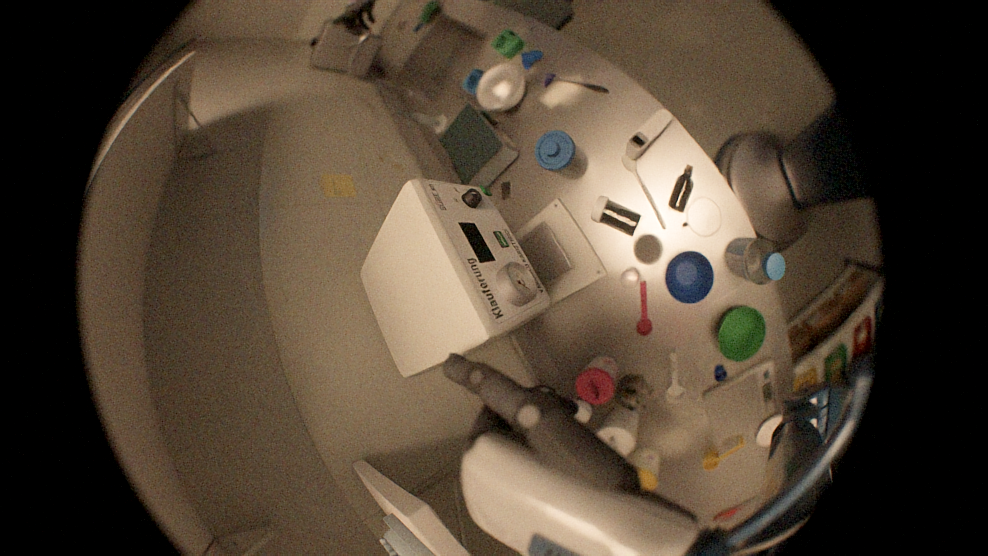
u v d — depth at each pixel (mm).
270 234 340
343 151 558
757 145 426
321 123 549
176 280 176
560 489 79
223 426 161
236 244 284
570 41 405
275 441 208
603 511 62
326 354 328
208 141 263
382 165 634
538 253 515
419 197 245
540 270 519
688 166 322
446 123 756
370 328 401
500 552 280
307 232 397
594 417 577
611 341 526
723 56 427
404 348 316
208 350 192
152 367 98
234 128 327
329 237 426
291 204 393
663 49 681
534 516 76
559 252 481
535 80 509
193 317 188
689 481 361
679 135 330
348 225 469
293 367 282
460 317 224
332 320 361
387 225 289
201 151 241
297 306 329
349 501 223
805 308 413
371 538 200
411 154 759
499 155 557
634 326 483
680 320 407
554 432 106
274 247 337
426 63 904
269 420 218
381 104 825
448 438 381
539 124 541
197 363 170
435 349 263
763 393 235
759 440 223
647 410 471
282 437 219
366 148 626
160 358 117
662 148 365
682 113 787
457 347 238
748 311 280
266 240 330
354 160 570
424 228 240
